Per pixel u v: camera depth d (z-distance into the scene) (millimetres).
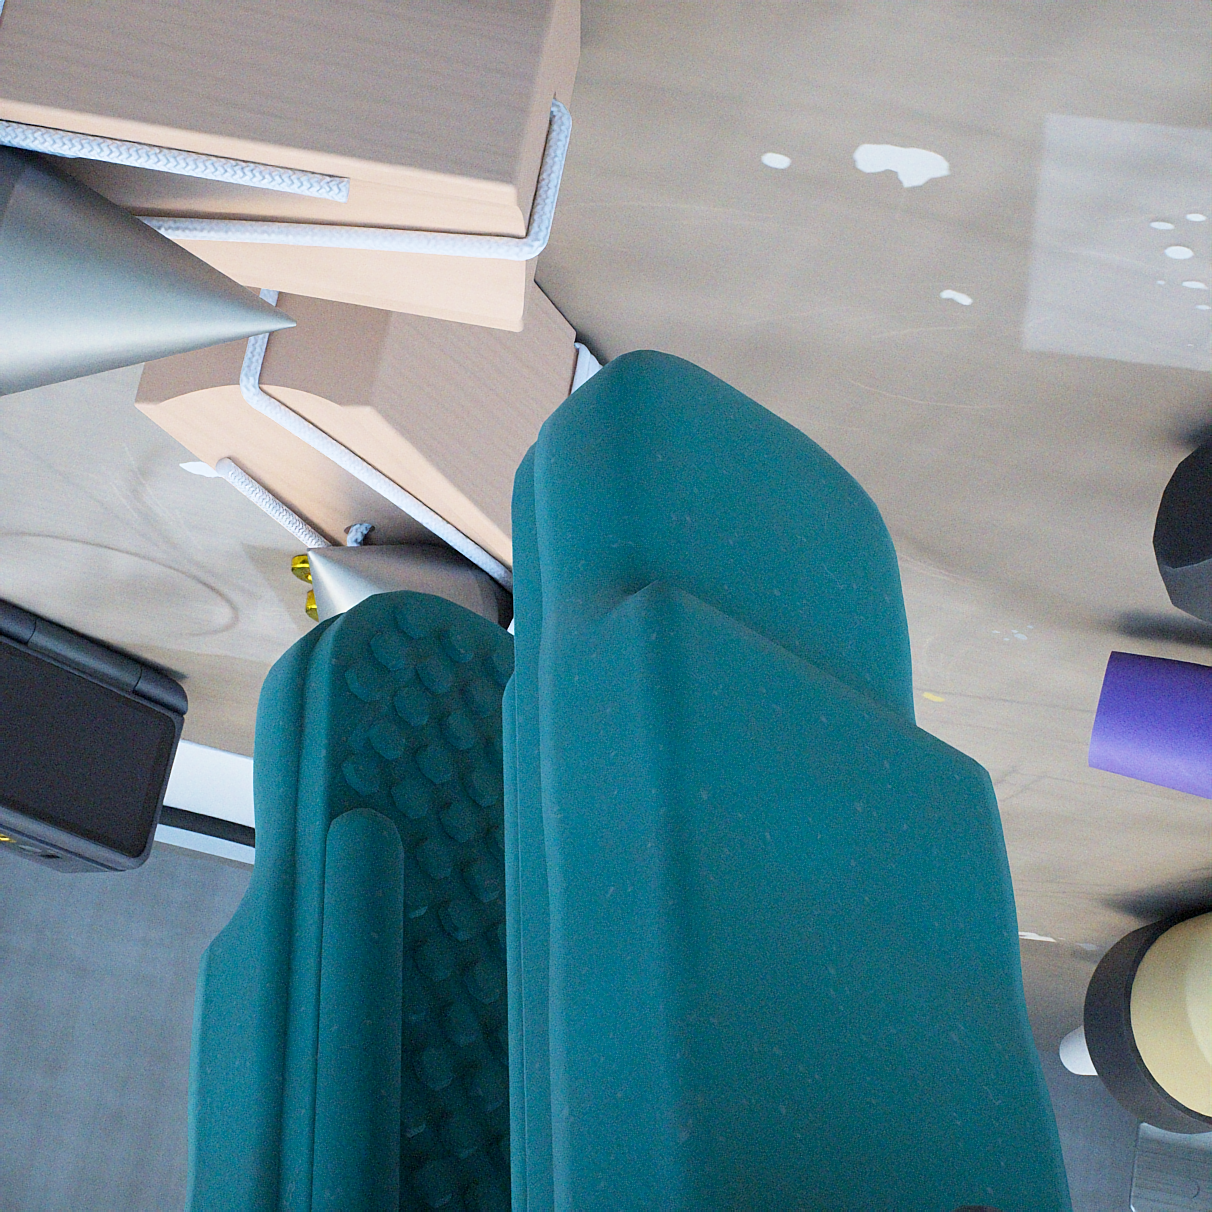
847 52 321
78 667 641
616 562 159
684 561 162
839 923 145
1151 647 510
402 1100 162
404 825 178
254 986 168
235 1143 161
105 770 642
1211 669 490
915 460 441
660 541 161
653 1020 133
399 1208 158
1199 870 665
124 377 472
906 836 154
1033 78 319
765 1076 132
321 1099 158
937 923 152
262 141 286
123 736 647
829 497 178
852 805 152
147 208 312
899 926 149
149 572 585
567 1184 132
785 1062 134
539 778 153
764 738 150
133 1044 918
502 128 286
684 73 333
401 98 287
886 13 311
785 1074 133
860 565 176
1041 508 452
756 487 172
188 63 288
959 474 444
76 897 927
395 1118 158
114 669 647
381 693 184
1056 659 527
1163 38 306
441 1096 165
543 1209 134
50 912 923
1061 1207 144
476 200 290
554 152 305
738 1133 128
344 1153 154
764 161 352
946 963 151
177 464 512
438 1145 163
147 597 604
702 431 171
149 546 566
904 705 171
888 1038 141
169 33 289
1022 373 401
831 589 172
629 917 139
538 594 163
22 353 293
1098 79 317
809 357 409
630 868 141
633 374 171
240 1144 161
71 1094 909
